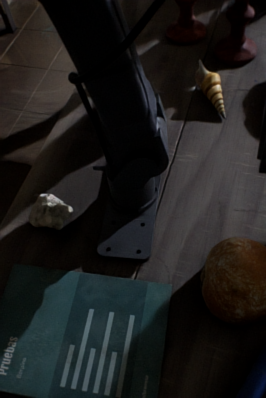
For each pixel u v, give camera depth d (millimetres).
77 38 342
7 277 529
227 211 549
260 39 741
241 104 656
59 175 615
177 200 567
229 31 764
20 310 495
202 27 760
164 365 449
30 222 551
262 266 435
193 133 633
